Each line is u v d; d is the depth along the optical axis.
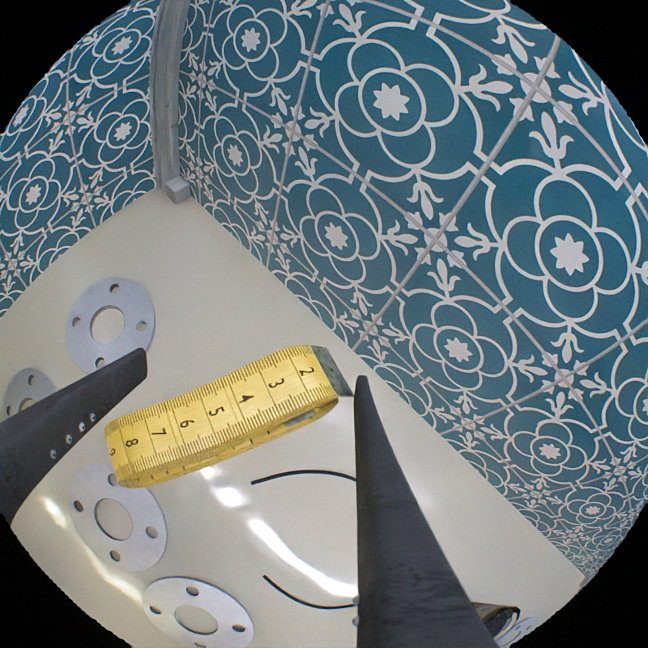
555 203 0.155
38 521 0.226
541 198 0.161
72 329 0.344
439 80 0.156
